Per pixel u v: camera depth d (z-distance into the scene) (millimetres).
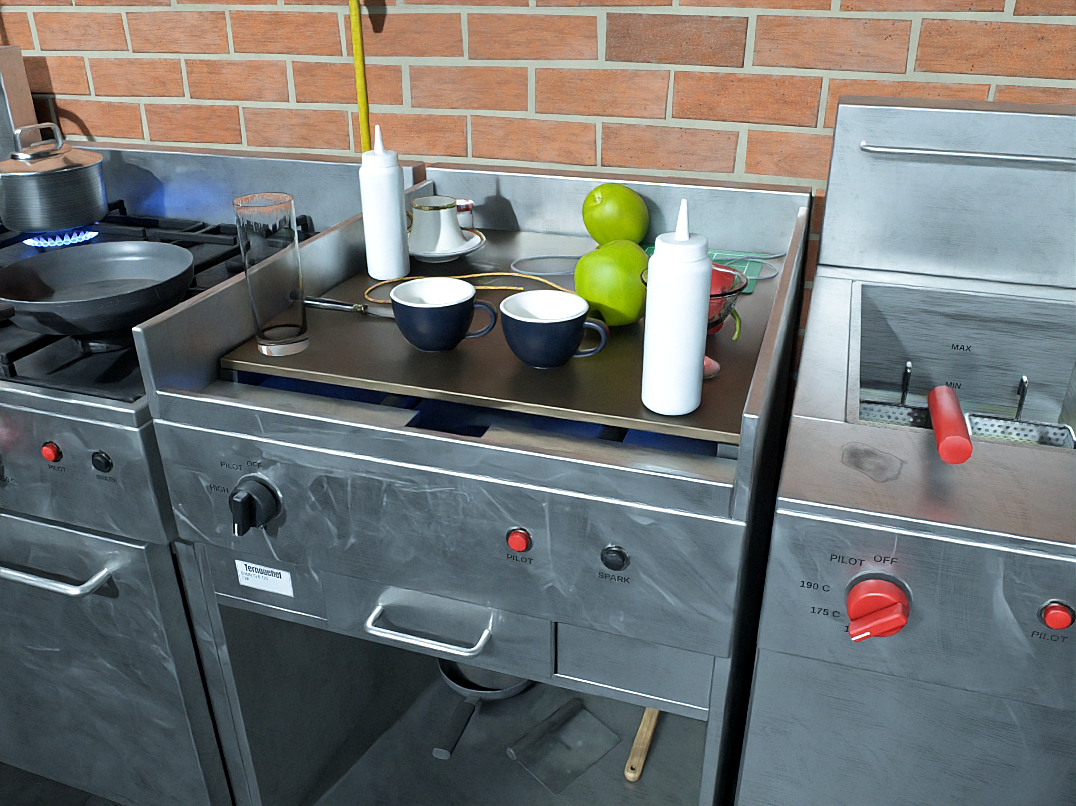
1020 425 1092
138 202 1625
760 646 775
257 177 1520
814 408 845
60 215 1415
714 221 1306
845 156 1168
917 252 1190
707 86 1327
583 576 805
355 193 1472
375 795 1296
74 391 960
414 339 954
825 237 1221
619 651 856
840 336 1006
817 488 717
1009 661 703
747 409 691
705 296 785
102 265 1188
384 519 853
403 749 1372
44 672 1172
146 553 995
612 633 823
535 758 1346
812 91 1283
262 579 978
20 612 1128
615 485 752
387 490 836
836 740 818
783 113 1308
